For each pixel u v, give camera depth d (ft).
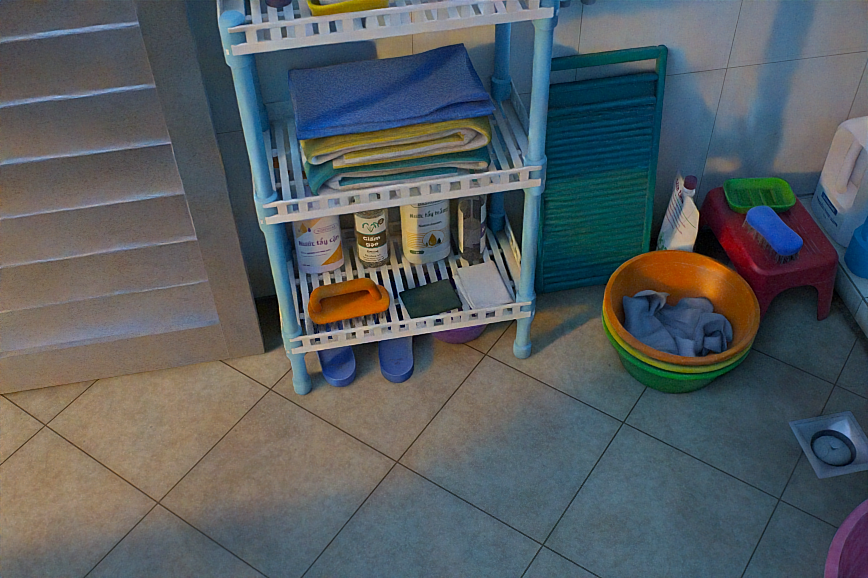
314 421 5.834
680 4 5.503
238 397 5.974
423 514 5.371
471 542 5.243
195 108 4.768
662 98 5.812
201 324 5.901
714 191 6.487
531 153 4.958
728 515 5.324
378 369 6.109
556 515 5.349
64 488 5.531
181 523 5.358
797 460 5.566
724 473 5.516
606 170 6.060
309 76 5.021
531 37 5.473
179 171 5.023
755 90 6.073
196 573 5.143
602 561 5.147
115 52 4.502
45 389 6.046
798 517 5.304
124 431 5.807
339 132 4.772
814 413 5.798
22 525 5.364
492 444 5.691
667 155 6.330
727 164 6.495
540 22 4.382
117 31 4.428
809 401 5.862
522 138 5.340
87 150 4.875
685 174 6.487
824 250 6.071
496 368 6.096
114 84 4.622
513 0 4.259
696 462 5.572
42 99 4.617
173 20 4.408
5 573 5.158
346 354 6.115
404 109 4.863
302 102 4.912
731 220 6.283
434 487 5.492
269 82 5.355
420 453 5.657
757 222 6.046
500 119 5.468
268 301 6.543
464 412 5.860
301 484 5.523
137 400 5.972
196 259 5.529
